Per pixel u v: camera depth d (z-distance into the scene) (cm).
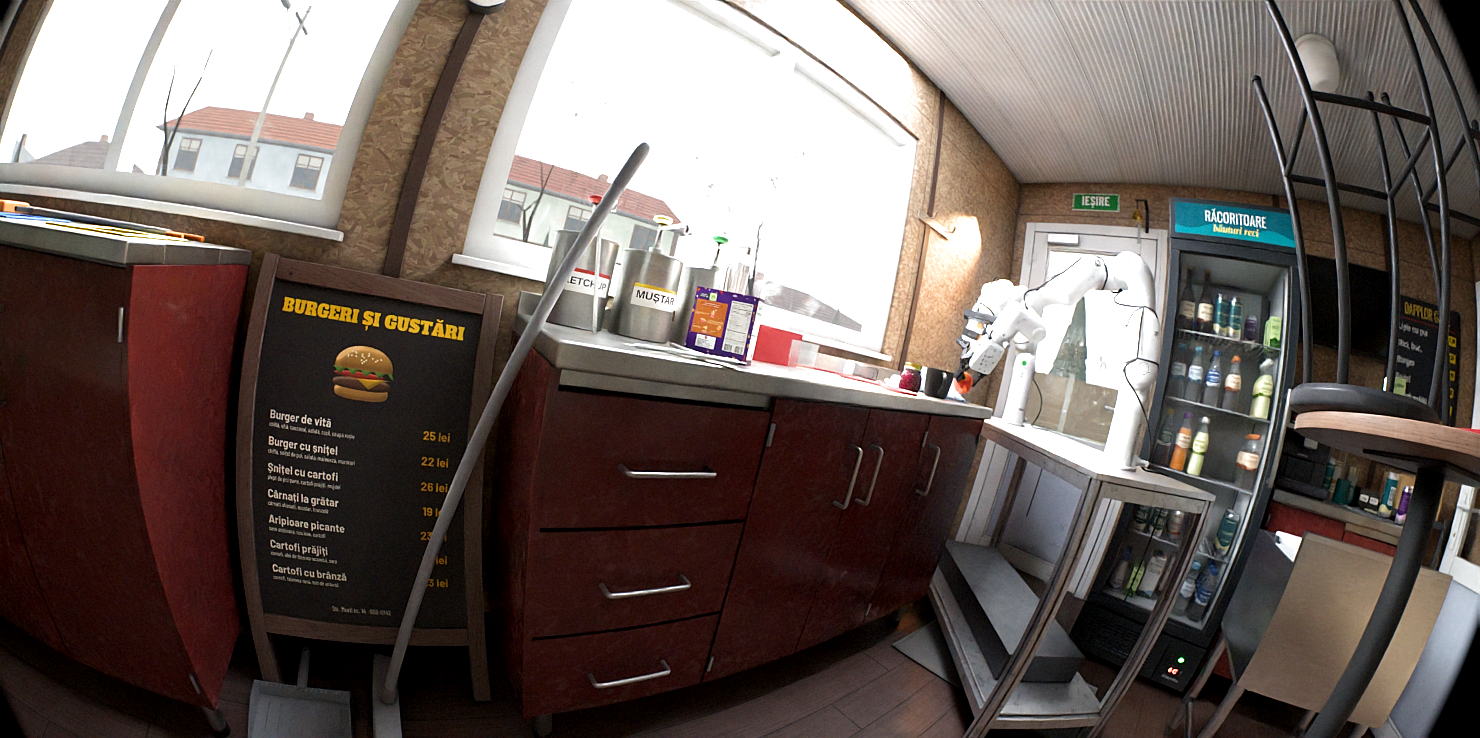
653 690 80.2
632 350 64.9
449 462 81.2
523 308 92.9
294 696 48.5
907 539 125.6
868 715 97.9
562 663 67.1
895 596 130.9
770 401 85.0
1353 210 57.8
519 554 65.8
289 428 61.0
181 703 24.6
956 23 125.9
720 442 78.1
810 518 96.1
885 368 168.3
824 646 130.9
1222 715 39.3
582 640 68.8
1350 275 62.7
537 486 60.9
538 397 63.1
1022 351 175.0
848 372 146.6
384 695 55.3
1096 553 171.6
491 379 87.7
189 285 35.8
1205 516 67.4
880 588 123.1
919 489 122.9
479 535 82.5
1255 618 46.0
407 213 78.1
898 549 123.7
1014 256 237.2
